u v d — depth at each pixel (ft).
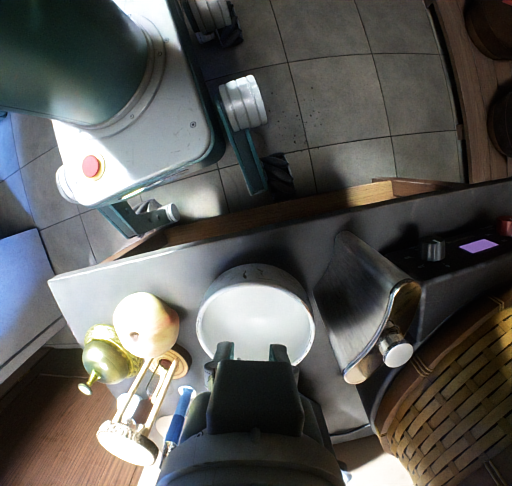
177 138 0.980
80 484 1.154
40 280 2.538
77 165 1.007
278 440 0.197
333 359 1.085
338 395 1.168
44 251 2.698
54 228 2.672
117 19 0.551
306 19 1.958
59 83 0.499
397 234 0.900
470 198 0.845
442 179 2.430
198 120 0.957
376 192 2.061
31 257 2.451
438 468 0.418
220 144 1.163
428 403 0.554
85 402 2.113
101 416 1.917
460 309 0.625
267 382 0.264
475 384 0.457
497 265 0.584
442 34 1.882
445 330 0.613
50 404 2.047
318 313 1.006
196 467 0.169
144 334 0.782
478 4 1.284
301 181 2.494
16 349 1.902
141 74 0.816
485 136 2.027
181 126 0.964
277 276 0.731
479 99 1.902
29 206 2.586
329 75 2.152
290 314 0.923
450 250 0.728
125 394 1.139
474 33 1.560
